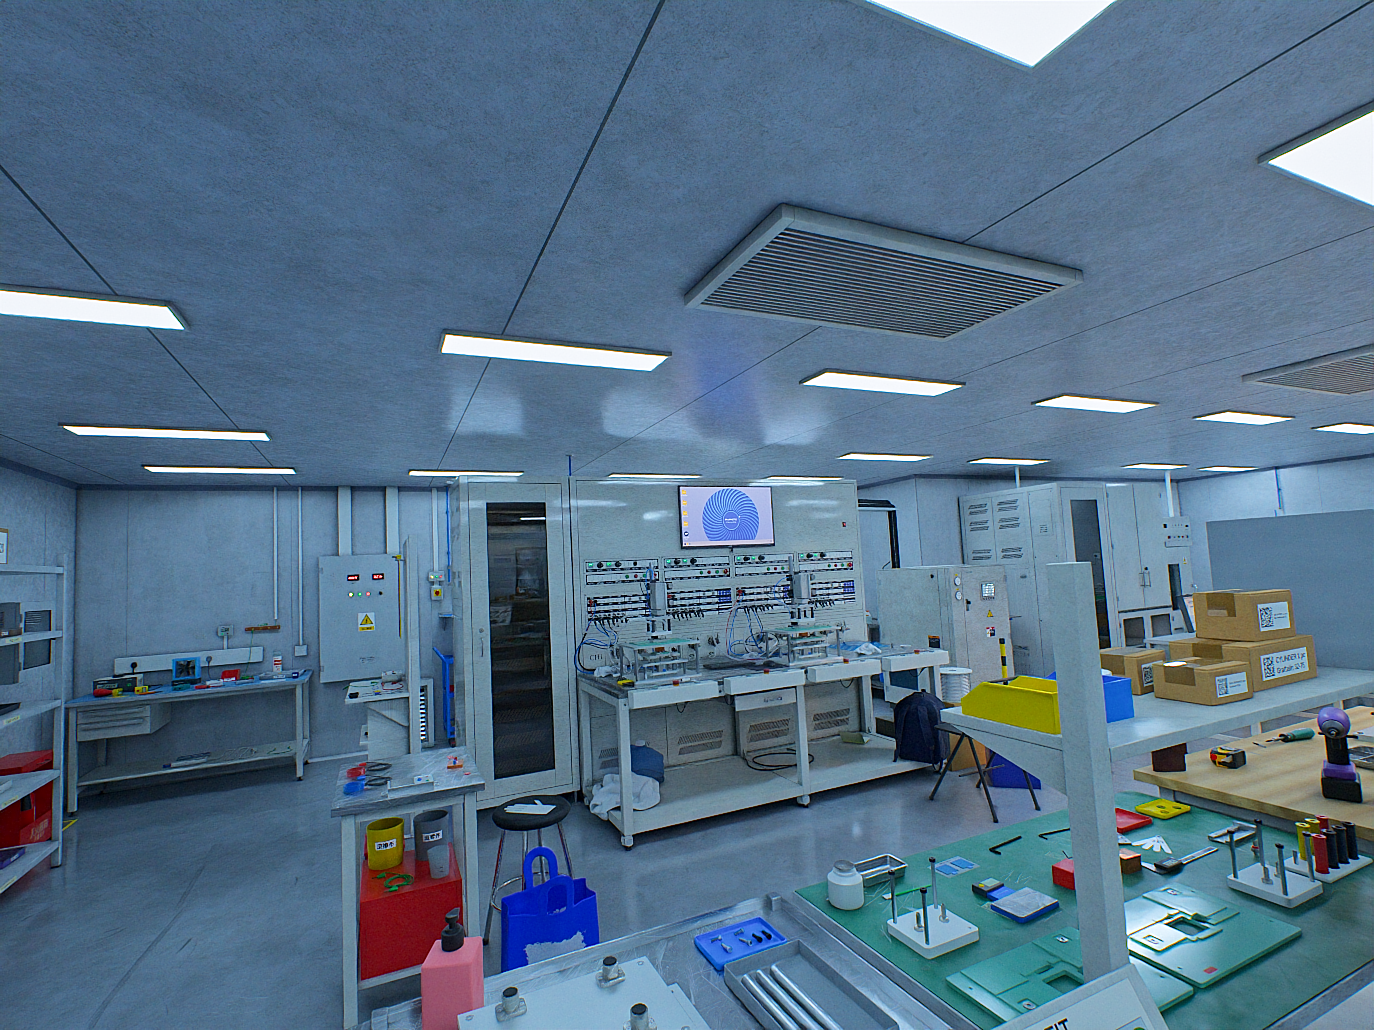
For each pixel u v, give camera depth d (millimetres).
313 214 1629
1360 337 3080
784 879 3153
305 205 1589
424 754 2815
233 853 3809
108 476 4960
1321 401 4484
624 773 3588
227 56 1136
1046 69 1266
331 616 5719
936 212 1770
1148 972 1088
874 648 4512
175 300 2064
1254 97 1376
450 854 2632
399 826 2576
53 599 4843
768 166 1528
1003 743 1025
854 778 4222
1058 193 1707
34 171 1413
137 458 4373
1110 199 1749
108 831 4275
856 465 6367
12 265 1800
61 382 2781
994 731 1039
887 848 3434
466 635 4104
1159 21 1164
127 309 2075
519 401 3446
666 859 3438
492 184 1543
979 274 2090
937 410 4159
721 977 1145
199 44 1109
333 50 1135
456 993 1007
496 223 1713
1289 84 1342
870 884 1436
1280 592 1245
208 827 4254
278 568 5773
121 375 2732
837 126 1400
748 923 1299
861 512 8095
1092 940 859
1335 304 2626
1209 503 8977
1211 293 2444
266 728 5632
